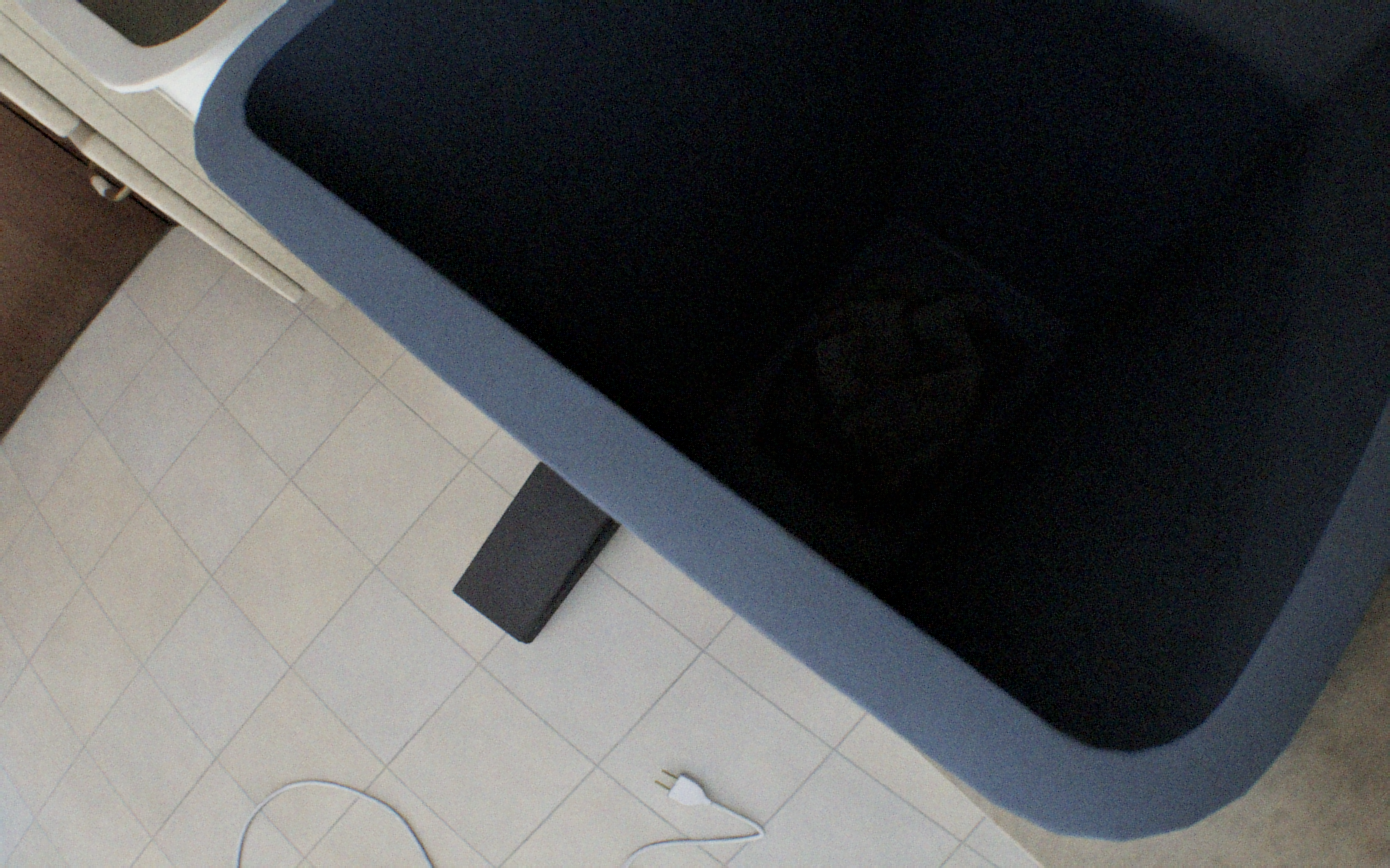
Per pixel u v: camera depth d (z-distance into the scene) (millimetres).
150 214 843
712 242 455
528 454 743
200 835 674
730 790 639
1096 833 101
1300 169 271
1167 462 212
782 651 667
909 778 623
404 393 777
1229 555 137
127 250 847
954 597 352
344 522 747
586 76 268
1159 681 129
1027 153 532
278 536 752
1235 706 103
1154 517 192
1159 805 101
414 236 253
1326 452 125
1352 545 107
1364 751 89
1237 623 117
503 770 664
